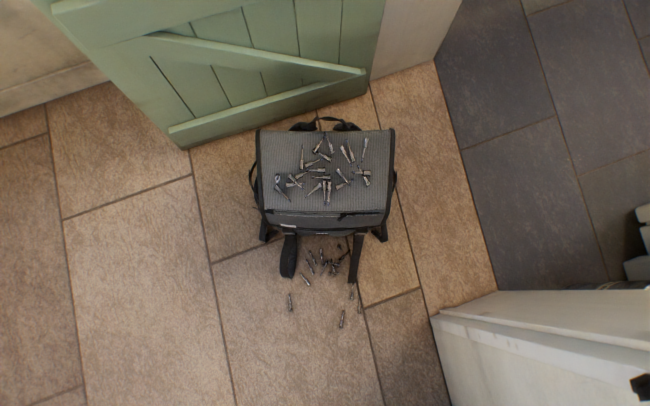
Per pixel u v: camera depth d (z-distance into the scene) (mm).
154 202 1651
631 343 597
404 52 1600
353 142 1159
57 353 1567
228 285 1607
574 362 672
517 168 1681
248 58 1179
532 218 1653
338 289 1608
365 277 1615
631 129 1709
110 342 1574
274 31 1139
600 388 623
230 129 1568
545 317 950
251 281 1610
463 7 1782
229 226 1640
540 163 1685
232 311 1593
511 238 1641
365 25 1248
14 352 1567
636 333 609
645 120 1715
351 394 1553
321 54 1323
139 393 1548
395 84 1729
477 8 1781
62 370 1559
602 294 962
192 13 944
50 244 1626
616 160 1690
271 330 1584
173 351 1571
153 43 1000
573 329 738
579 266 1627
